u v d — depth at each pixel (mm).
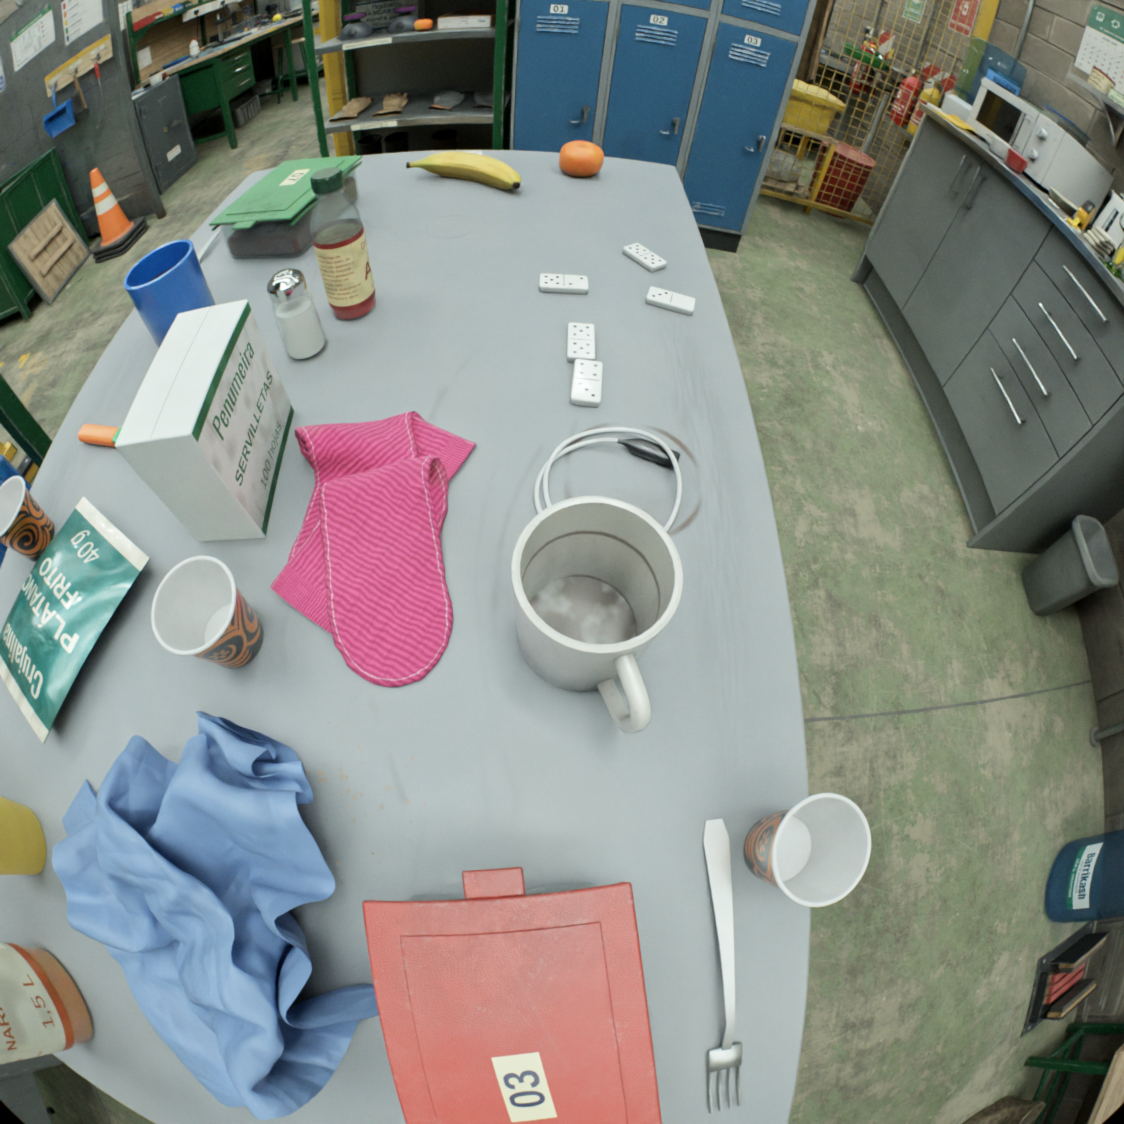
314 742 291
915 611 1195
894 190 1470
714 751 308
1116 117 492
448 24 1122
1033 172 859
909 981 758
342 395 414
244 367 305
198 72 1768
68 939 184
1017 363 1049
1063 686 1114
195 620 297
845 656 1128
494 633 333
